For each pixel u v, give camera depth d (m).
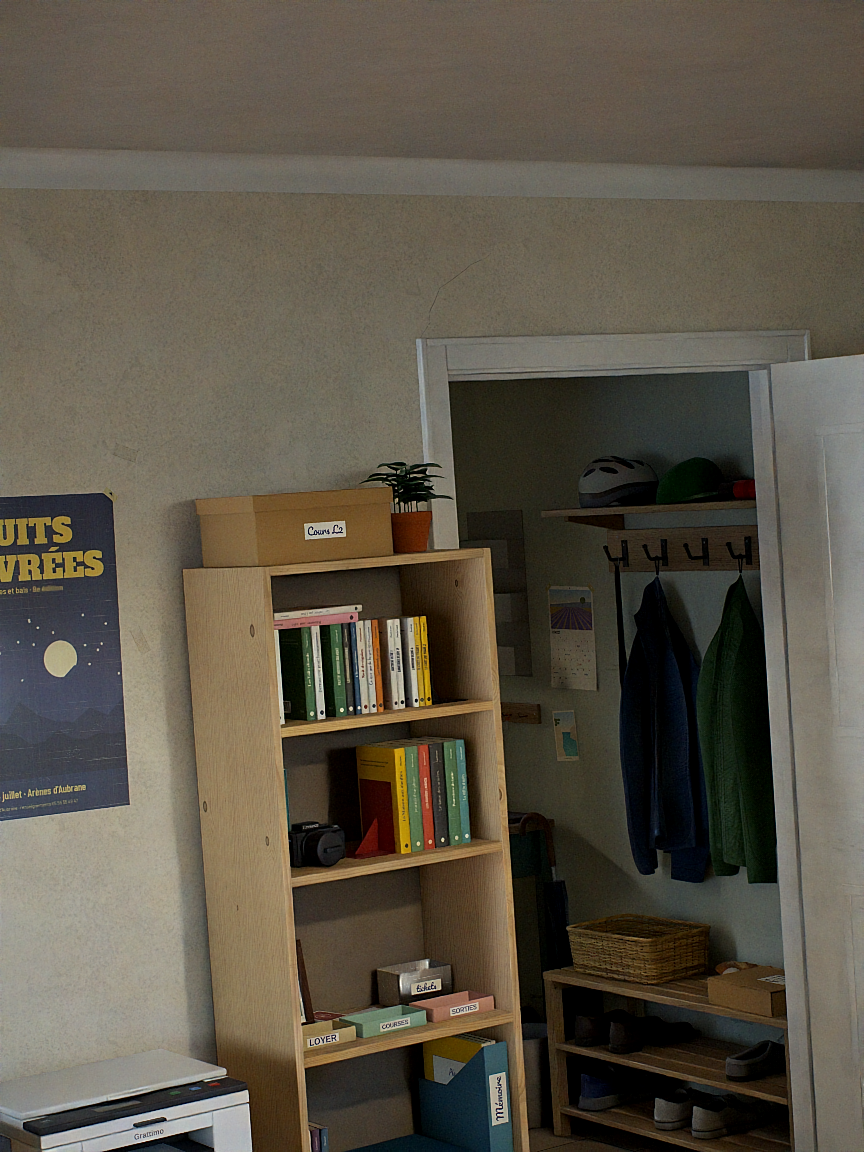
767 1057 6.252
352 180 4.986
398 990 4.913
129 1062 4.519
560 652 7.183
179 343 4.759
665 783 6.699
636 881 6.979
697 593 6.667
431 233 5.103
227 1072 4.759
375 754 4.797
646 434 6.789
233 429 4.828
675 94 4.387
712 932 6.726
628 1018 6.782
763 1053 6.254
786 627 5.735
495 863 4.843
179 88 3.974
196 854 4.777
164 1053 4.574
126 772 4.688
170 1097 4.287
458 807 4.824
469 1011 4.835
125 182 4.689
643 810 6.726
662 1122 6.467
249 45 3.637
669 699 6.693
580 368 5.328
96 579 4.653
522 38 3.729
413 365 5.076
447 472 5.111
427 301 5.097
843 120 4.868
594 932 6.658
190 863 4.769
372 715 4.659
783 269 5.675
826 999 5.653
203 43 3.597
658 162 5.341
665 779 6.699
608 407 6.915
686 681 6.668
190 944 4.769
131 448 4.698
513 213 5.226
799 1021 5.787
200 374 4.786
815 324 5.733
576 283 5.324
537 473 7.208
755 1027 6.612
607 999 7.132
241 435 4.839
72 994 4.622
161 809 4.733
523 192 5.238
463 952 4.958
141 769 4.708
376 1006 4.975
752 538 6.440
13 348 4.557
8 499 4.549
